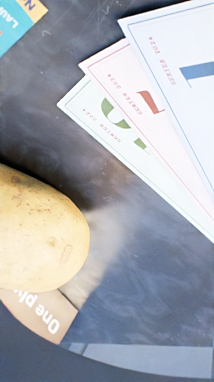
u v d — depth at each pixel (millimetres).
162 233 404
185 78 311
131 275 451
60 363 85
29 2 324
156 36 301
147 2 295
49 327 496
